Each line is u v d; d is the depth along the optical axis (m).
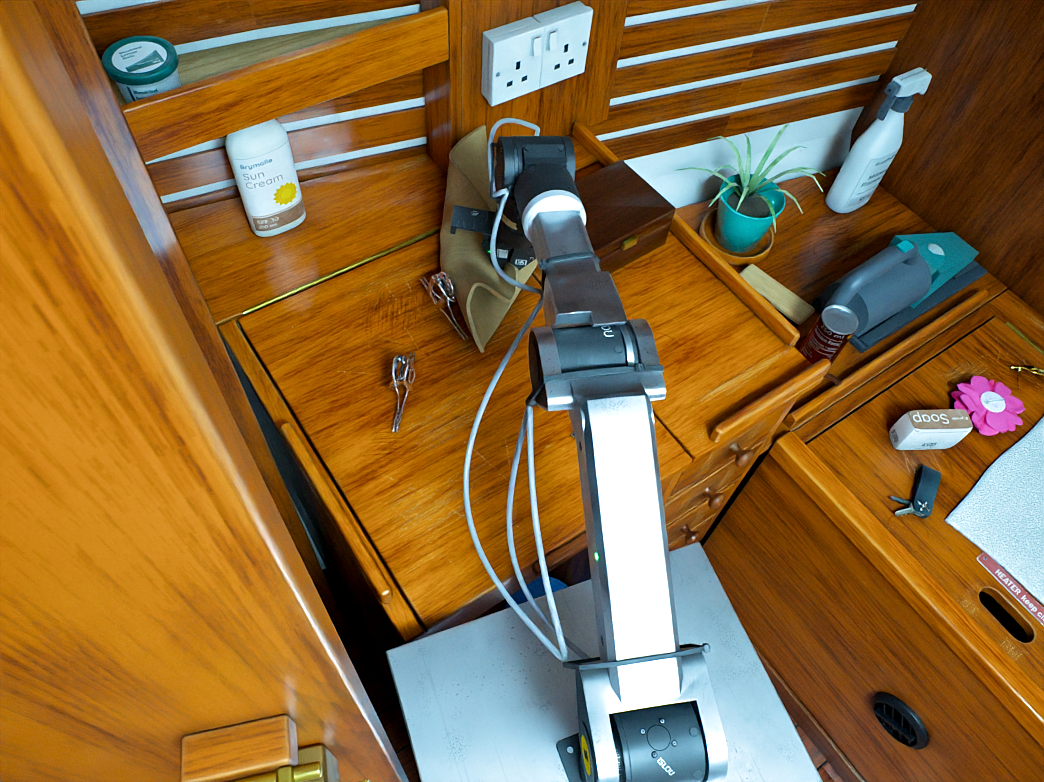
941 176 1.348
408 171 1.080
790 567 1.239
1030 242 1.271
